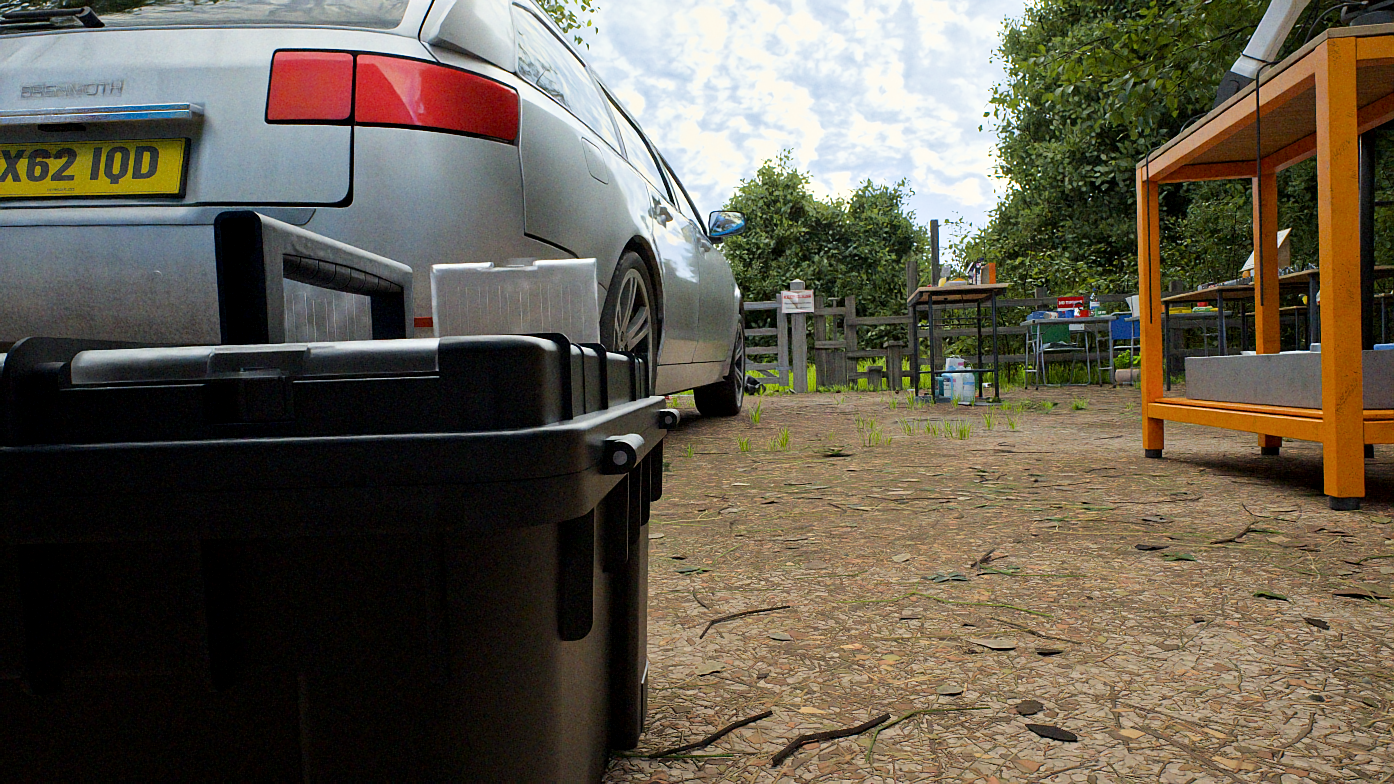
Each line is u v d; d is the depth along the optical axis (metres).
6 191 1.737
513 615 0.273
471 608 0.266
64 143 1.731
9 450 0.255
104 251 1.686
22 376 0.260
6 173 1.743
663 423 0.586
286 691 0.285
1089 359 10.497
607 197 2.342
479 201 1.788
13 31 2.361
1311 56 1.401
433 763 0.267
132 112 1.664
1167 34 11.292
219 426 0.262
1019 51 26.429
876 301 26.037
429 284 1.732
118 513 0.253
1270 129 1.875
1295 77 1.451
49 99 1.740
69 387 0.267
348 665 0.266
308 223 1.656
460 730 0.268
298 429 0.261
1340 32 1.346
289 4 2.505
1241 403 1.822
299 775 0.287
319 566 0.264
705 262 4.006
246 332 0.395
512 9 2.250
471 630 0.266
